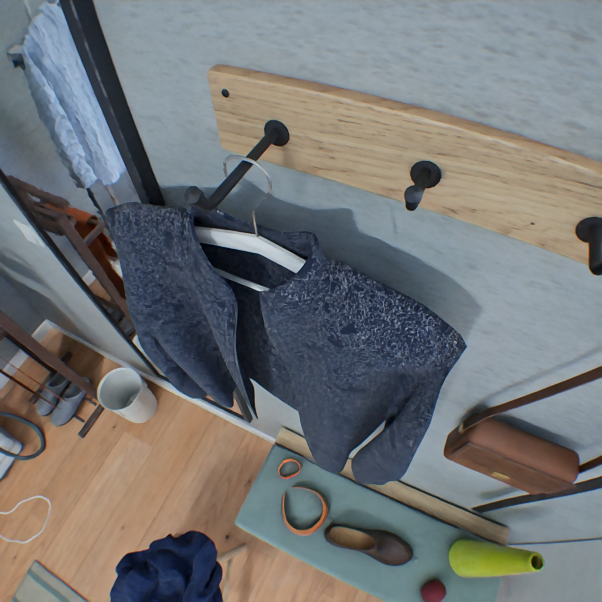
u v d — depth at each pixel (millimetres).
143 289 577
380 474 620
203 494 1678
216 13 310
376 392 571
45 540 1546
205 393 1012
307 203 452
